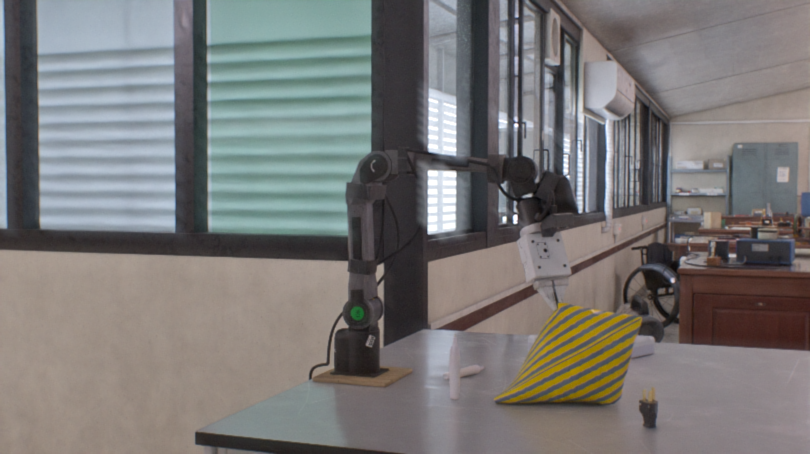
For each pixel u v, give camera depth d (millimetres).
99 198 4013
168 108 3876
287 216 3707
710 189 14159
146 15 3895
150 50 3895
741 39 8363
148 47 3898
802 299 4257
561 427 1435
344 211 3621
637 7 6234
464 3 4129
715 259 4567
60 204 4085
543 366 1587
